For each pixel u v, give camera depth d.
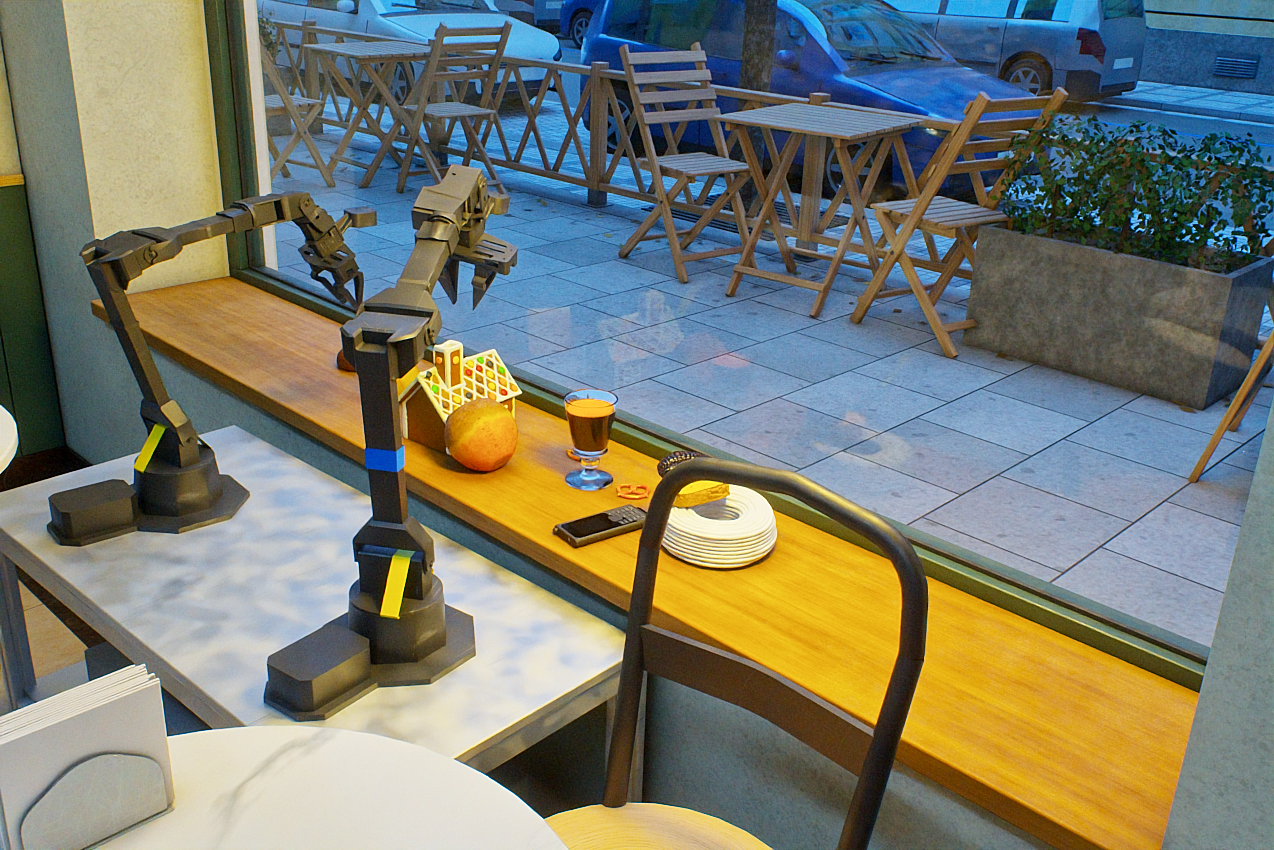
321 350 2.497
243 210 1.932
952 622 1.590
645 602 1.365
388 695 1.517
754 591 1.647
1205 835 1.160
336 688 1.488
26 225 2.976
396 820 0.995
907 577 1.155
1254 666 1.085
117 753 0.950
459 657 1.585
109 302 1.793
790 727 1.281
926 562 1.701
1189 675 1.465
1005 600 1.624
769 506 1.772
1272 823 1.109
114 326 1.828
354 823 0.990
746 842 1.357
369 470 1.511
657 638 1.359
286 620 1.670
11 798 0.896
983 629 1.577
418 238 1.590
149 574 1.772
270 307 2.757
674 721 1.689
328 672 1.469
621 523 1.790
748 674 1.305
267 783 1.032
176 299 2.788
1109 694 1.450
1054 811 1.252
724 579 1.675
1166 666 1.483
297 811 1.001
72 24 2.563
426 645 1.577
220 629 1.643
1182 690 1.463
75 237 2.810
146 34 2.678
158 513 1.924
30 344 3.065
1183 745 1.363
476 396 2.058
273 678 1.480
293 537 1.892
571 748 1.886
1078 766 1.321
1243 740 1.109
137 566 1.792
